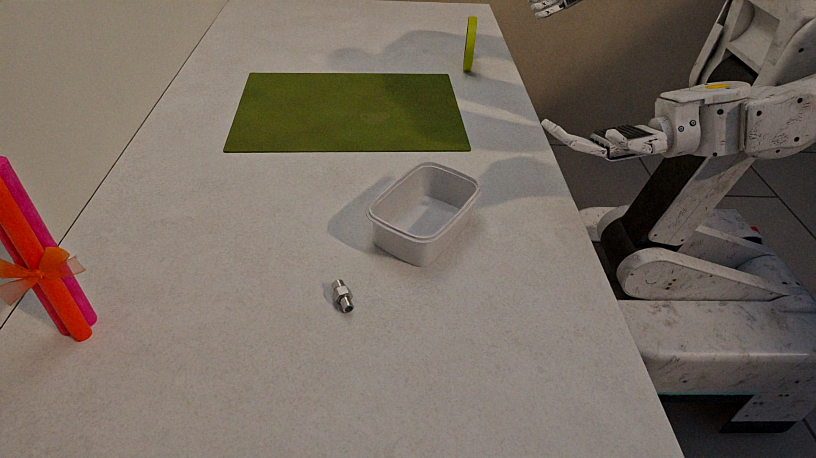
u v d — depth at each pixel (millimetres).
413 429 577
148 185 887
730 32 947
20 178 689
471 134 1054
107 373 614
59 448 546
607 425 590
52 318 630
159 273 737
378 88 1183
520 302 723
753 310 1192
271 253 776
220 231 808
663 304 1195
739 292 1199
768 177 2274
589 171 2255
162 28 1123
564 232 838
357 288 730
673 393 1181
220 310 691
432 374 631
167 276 733
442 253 790
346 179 923
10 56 667
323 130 1037
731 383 1159
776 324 1163
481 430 579
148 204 850
